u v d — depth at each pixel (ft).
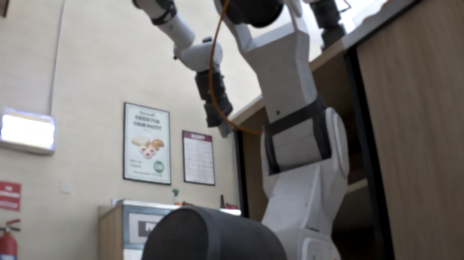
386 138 3.486
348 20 17.036
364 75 3.796
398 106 3.424
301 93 3.037
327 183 2.806
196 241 1.496
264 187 3.087
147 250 1.611
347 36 3.944
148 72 12.487
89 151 10.502
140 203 8.803
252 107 5.094
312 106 3.017
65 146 10.137
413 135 3.254
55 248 9.095
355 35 3.858
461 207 2.774
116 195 10.547
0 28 9.959
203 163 12.500
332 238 5.815
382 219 3.416
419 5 3.346
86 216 9.858
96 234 9.853
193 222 1.560
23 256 8.542
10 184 8.923
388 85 3.545
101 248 9.510
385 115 3.530
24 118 9.255
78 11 11.679
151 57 12.744
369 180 3.573
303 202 2.590
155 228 1.667
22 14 10.505
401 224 3.214
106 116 11.146
